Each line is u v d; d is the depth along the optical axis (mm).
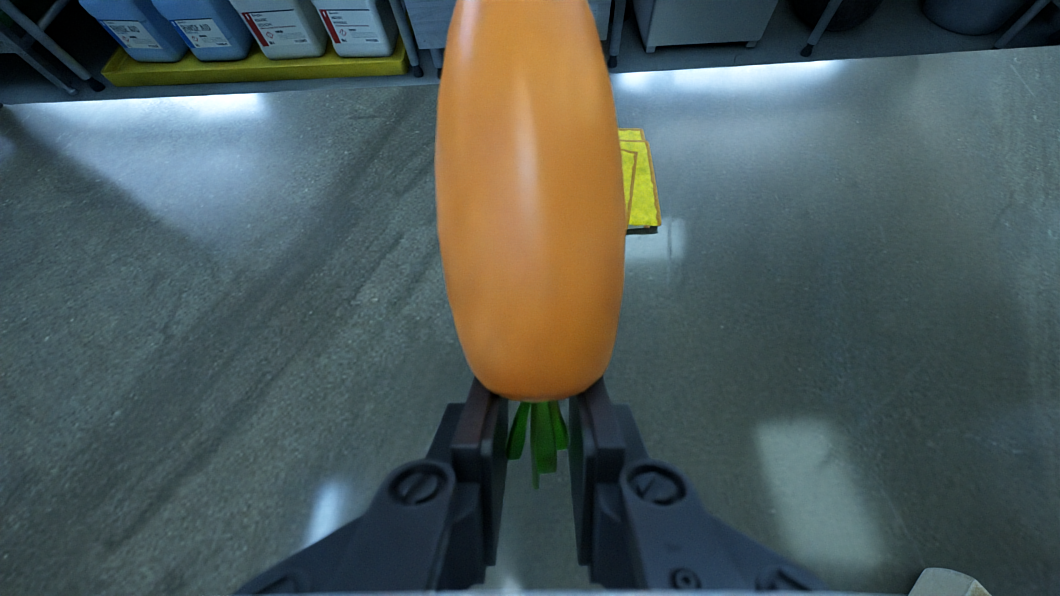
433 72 1672
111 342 296
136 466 257
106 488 251
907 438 259
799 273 316
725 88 418
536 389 81
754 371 280
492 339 78
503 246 71
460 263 77
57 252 332
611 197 76
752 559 58
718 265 320
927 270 316
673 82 423
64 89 1639
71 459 259
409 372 283
